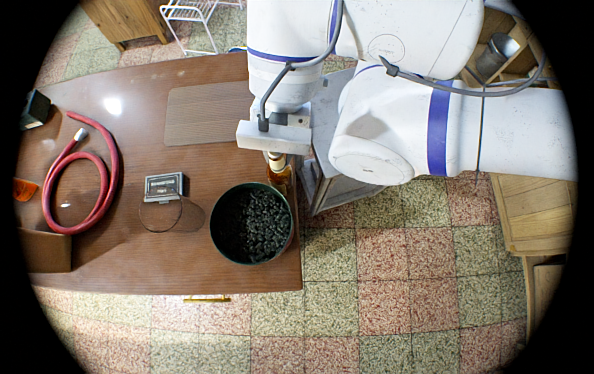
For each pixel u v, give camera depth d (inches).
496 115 11.72
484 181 58.96
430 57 8.80
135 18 61.31
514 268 53.22
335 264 54.91
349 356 49.86
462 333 50.10
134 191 23.43
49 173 23.45
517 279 52.51
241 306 53.03
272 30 9.88
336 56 69.25
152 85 26.57
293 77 11.23
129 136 25.00
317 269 54.73
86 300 53.42
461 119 12.63
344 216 57.60
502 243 54.89
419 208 57.67
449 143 13.00
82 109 26.16
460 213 57.09
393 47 9.03
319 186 32.69
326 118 27.17
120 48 70.83
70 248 21.82
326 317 52.10
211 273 21.35
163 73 26.95
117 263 21.66
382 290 53.23
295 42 10.15
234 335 51.46
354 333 51.08
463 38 7.86
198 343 51.06
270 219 17.82
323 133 26.71
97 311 52.77
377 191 51.64
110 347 50.58
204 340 51.23
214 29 73.16
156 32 67.31
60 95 26.91
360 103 16.33
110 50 72.91
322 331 51.37
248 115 25.05
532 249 43.89
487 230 55.83
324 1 8.66
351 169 18.37
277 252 17.61
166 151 24.42
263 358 50.14
